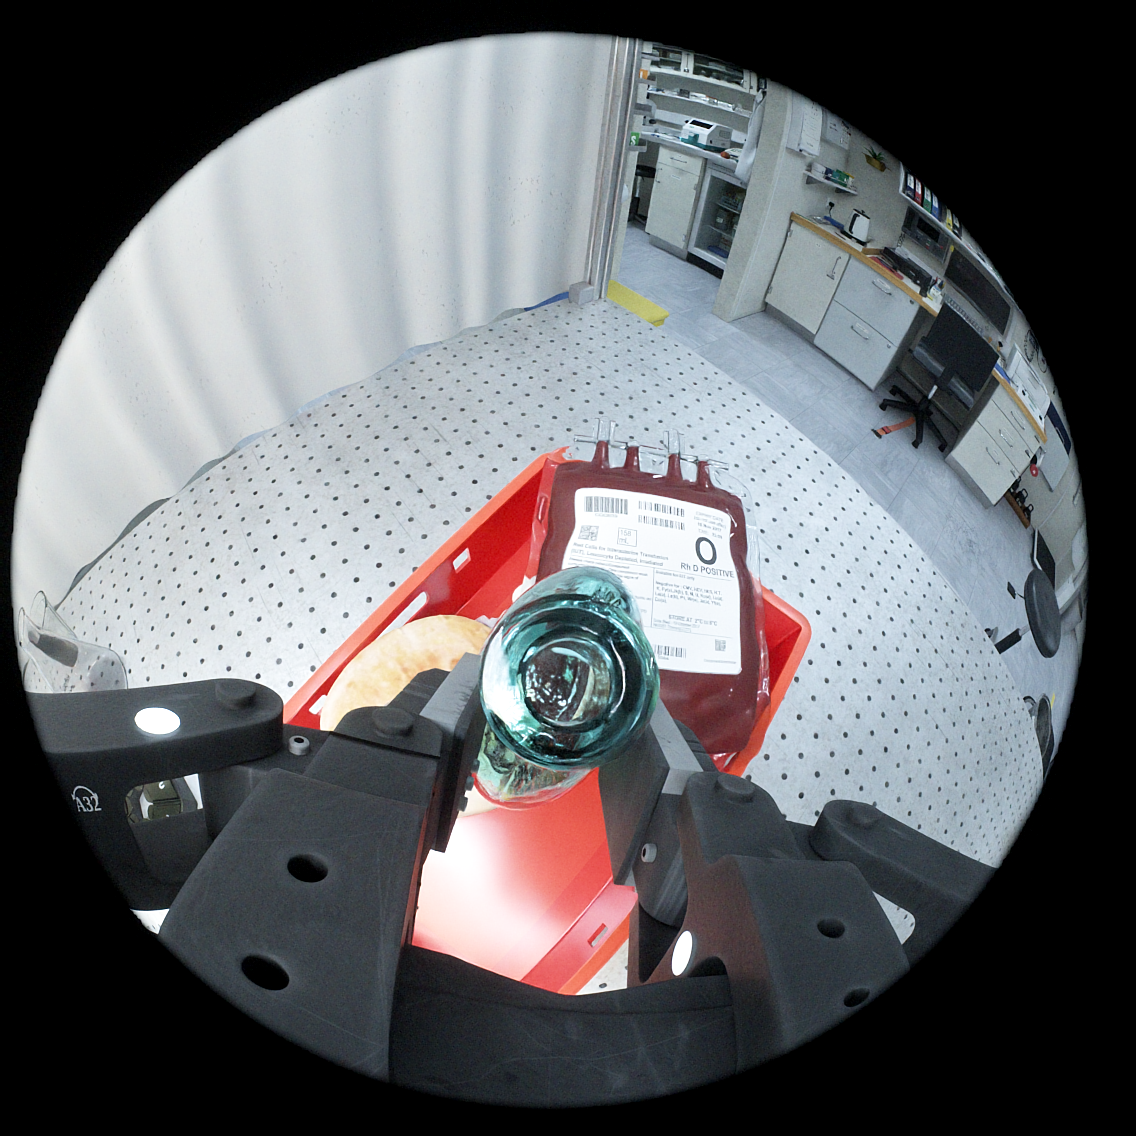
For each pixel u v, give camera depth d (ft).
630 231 9.689
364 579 1.336
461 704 0.214
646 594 0.905
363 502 1.471
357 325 1.563
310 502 1.462
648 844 0.176
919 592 1.436
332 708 0.872
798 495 1.608
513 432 1.655
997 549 5.524
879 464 6.058
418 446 1.601
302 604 1.282
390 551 1.387
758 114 3.951
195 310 1.058
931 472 6.179
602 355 1.928
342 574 1.339
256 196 0.885
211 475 1.507
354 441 1.604
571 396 1.772
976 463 5.641
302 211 1.053
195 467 1.500
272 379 1.477
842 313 6.505
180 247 0.816
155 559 1.312
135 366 1.000
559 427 1.680
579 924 0.882
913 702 1.220
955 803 1.025
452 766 0.192
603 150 1.459
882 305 5.703
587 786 1.088
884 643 1.325
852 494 1.643
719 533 1.007
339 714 0.861
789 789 1.095
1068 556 4.798
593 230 1.853
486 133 1.181
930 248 4.860
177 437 1.346
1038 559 5.324
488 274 1.791
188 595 1.260
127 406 1.048
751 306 7.691
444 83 0.864
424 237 1.462
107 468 1.153
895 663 1.290
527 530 1.385
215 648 1.186
